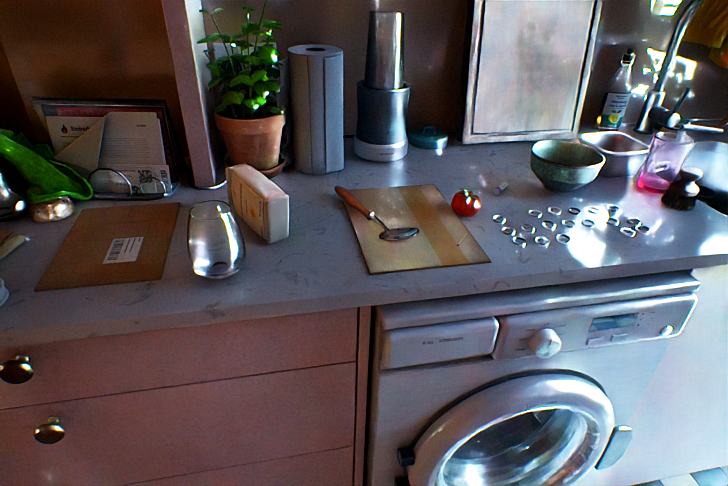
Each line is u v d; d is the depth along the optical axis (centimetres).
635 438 119.2
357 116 113.2
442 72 123.5
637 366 95.2
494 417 85.7
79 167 93.2
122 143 91.6
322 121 100.3
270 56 91.6
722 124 141.2
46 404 74.0
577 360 90.0
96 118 89.7
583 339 84.4
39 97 93.2
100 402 76.0
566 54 119.4
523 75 119.3
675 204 97.7
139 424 80.5
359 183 103.7
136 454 84.4
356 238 84.7
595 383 96.7
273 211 78.5
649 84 138.0
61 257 76.7
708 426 123.8
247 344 75.7
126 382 74.8
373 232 85.8
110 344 70.2
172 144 97.2
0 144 80.0
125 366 73.0
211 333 73.0
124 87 101.3
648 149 108.2
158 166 93.5
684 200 96.2
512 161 116.5
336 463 98.5
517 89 120.5
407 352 76.7
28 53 94.4
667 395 111.0
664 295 85.1
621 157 106.5
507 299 79.2
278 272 75.5
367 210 89.2
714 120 149.1
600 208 97.0
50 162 91.6
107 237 82.1
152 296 69.7
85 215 88.2
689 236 88.5
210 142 99.4
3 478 80.8
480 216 92.7
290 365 80.2
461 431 86.5
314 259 78.8
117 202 93.4
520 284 77.9
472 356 80.9
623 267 80.7
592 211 94.9
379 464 95.3
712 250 84.6
